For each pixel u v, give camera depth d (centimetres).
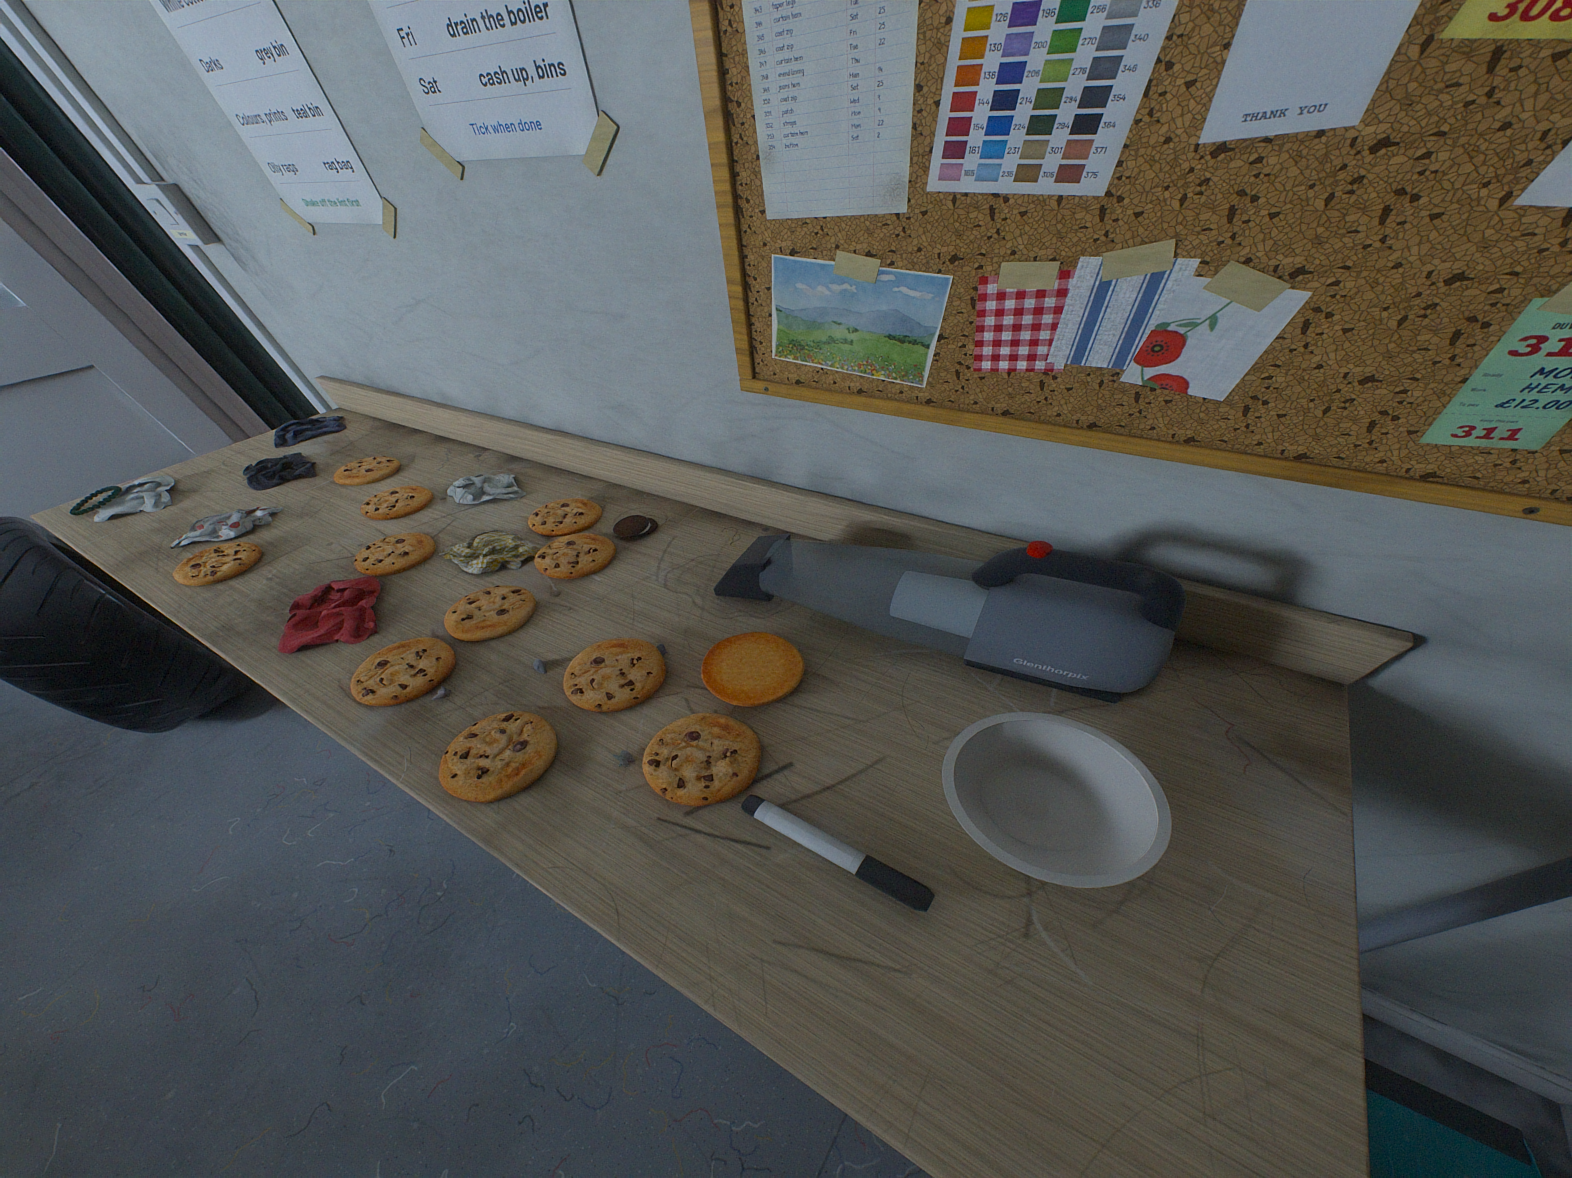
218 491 83.6
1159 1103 27.5
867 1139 81.1
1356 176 25.9
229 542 72.5
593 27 37.8
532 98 43.4
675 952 33.7
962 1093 28.2
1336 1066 28.1
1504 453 30.6
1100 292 34.1
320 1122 86.3
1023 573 40.9
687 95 38.1
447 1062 90.9
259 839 122.4
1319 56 23.9
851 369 46.6
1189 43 25.4
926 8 28.7
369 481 82.1
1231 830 37.1
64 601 110.0
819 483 60.1
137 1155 84.8
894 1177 78.1
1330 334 30.5
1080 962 32.1
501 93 44.4
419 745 46.4
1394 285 27.9
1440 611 39.1
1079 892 34.8
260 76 55.6
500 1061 90.6
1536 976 62.8
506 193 51.8
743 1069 87.9
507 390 76.6
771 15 31.9
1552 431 28.9
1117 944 32.6
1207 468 39.6
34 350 135.9
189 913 111.4
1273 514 39.7
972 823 34.2
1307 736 41.9
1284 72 24.7
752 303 46.6
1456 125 23.6
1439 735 46.3
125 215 159.0
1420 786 51.1
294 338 97.6
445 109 48.0
